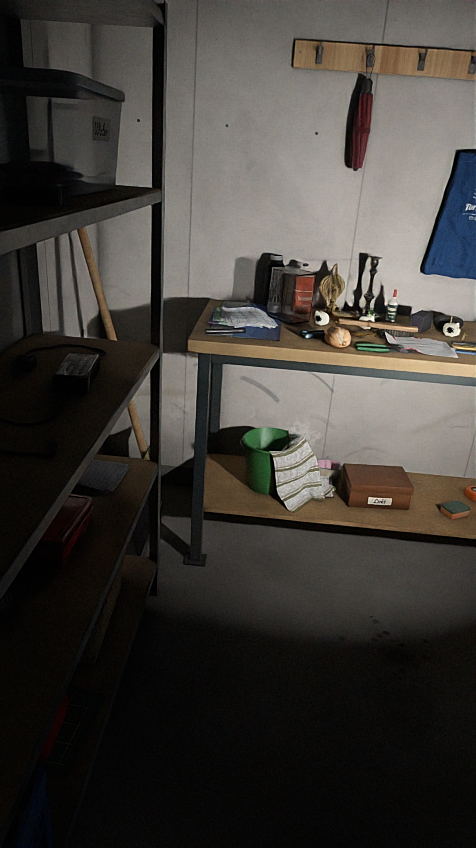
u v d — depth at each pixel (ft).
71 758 4.351
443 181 6.908
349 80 6.566
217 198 7.183
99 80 6.762
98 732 4.568
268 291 7.304
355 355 5.891
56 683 3.475
